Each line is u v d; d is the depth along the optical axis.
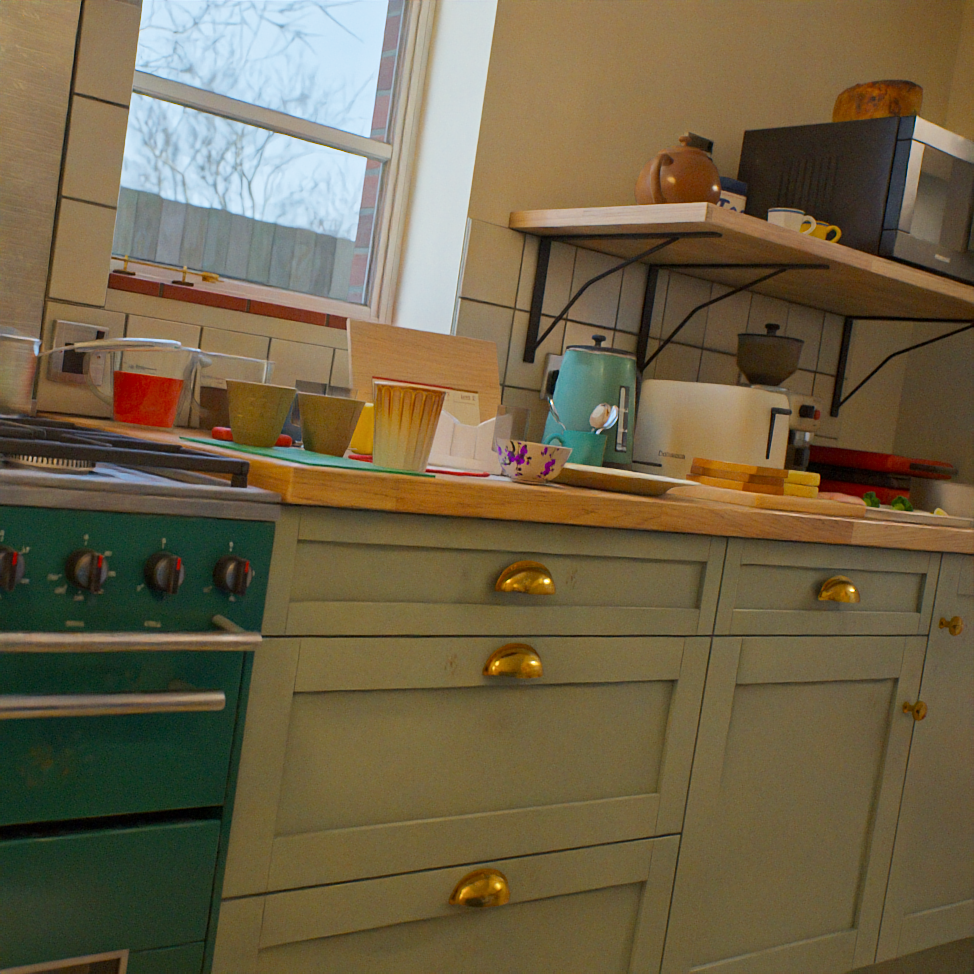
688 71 2.583
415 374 2.110
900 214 2.360
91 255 1.869
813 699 2.043
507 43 2.295
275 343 2.074
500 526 1.579
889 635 2.151
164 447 1.454
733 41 2.651
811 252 2.184
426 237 2.370
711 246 2.247
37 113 1.801
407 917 1.571
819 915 2.136
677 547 1.784
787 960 2.081
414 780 1.559
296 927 1.470
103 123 1.854
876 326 3.087
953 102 3.137
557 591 1.665
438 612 1.536
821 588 2.001
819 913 2.135
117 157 1.873
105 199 1.870
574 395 2.187
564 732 1.707
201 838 1.358
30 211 1.813
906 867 2.268
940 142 2.406
